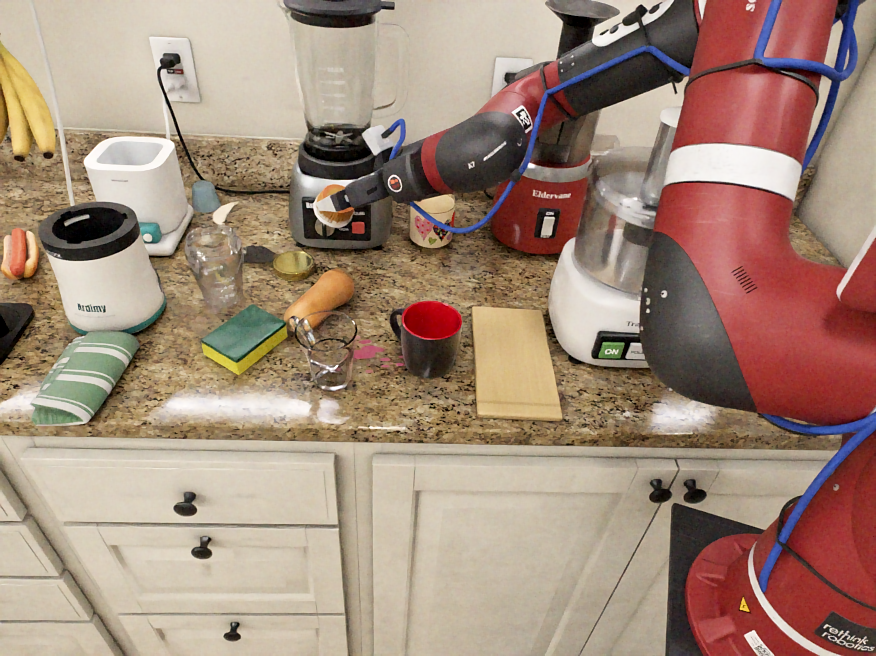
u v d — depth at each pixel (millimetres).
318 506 882
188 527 913
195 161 1210
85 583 1051
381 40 1092
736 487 885
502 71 1128
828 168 1233
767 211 482
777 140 479
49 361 849
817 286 476
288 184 1249
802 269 486
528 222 1081
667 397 876
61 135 901
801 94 481
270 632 1165
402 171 813
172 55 1081
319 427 794
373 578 1029
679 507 761
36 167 1208
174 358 869
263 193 1241
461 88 1152
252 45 1091
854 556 502
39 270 1002
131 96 1143
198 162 1212
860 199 1144
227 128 1189
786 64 469
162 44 1080
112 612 1125
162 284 995
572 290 875
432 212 1160
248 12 1055
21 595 1030
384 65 1120
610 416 841
